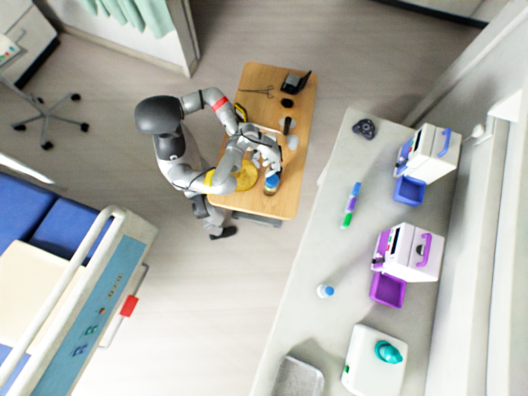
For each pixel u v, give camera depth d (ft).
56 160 7.034
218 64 8.165
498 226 2.904
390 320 3.294
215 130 7.436
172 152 3.055
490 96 3.918
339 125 7.590
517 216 1.762
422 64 8.361
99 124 7.405
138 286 5.594
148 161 7.091
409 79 8.168
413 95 7.984
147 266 5.722
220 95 3.206
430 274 2.837
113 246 3.650
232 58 8.252
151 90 7.804
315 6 9.037
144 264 5.705
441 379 2.922
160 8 5.719
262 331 5.882
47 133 7.274
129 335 5.793
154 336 5.798
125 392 5.477
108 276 3.793
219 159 4.082
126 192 6.806
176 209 6.699
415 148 3.458
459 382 2.503
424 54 8.487
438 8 8.601
